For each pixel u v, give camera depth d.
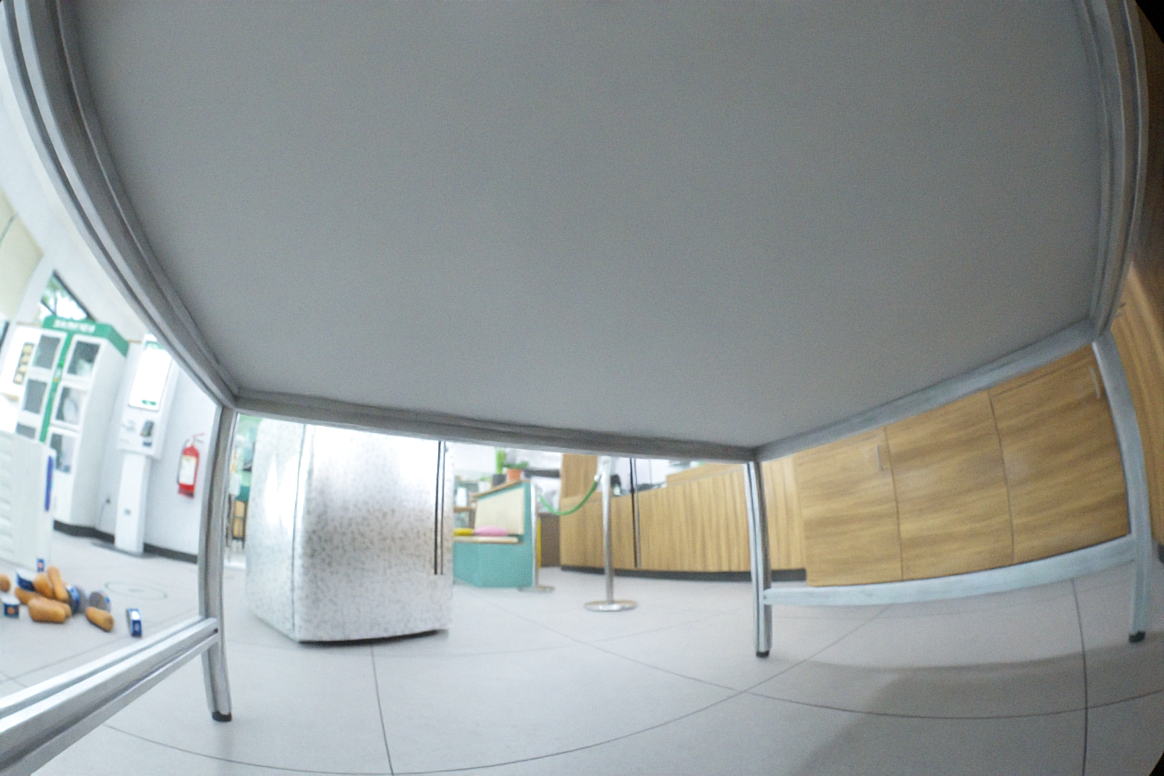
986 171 0.206
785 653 1.025
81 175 0.130
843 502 1.574
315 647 1.080
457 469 8.680
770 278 0.410
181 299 0.372
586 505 5.155
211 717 0.430
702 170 0.279
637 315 0.491
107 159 0.155
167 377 2.227
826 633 1.126
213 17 0.109
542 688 0.953
